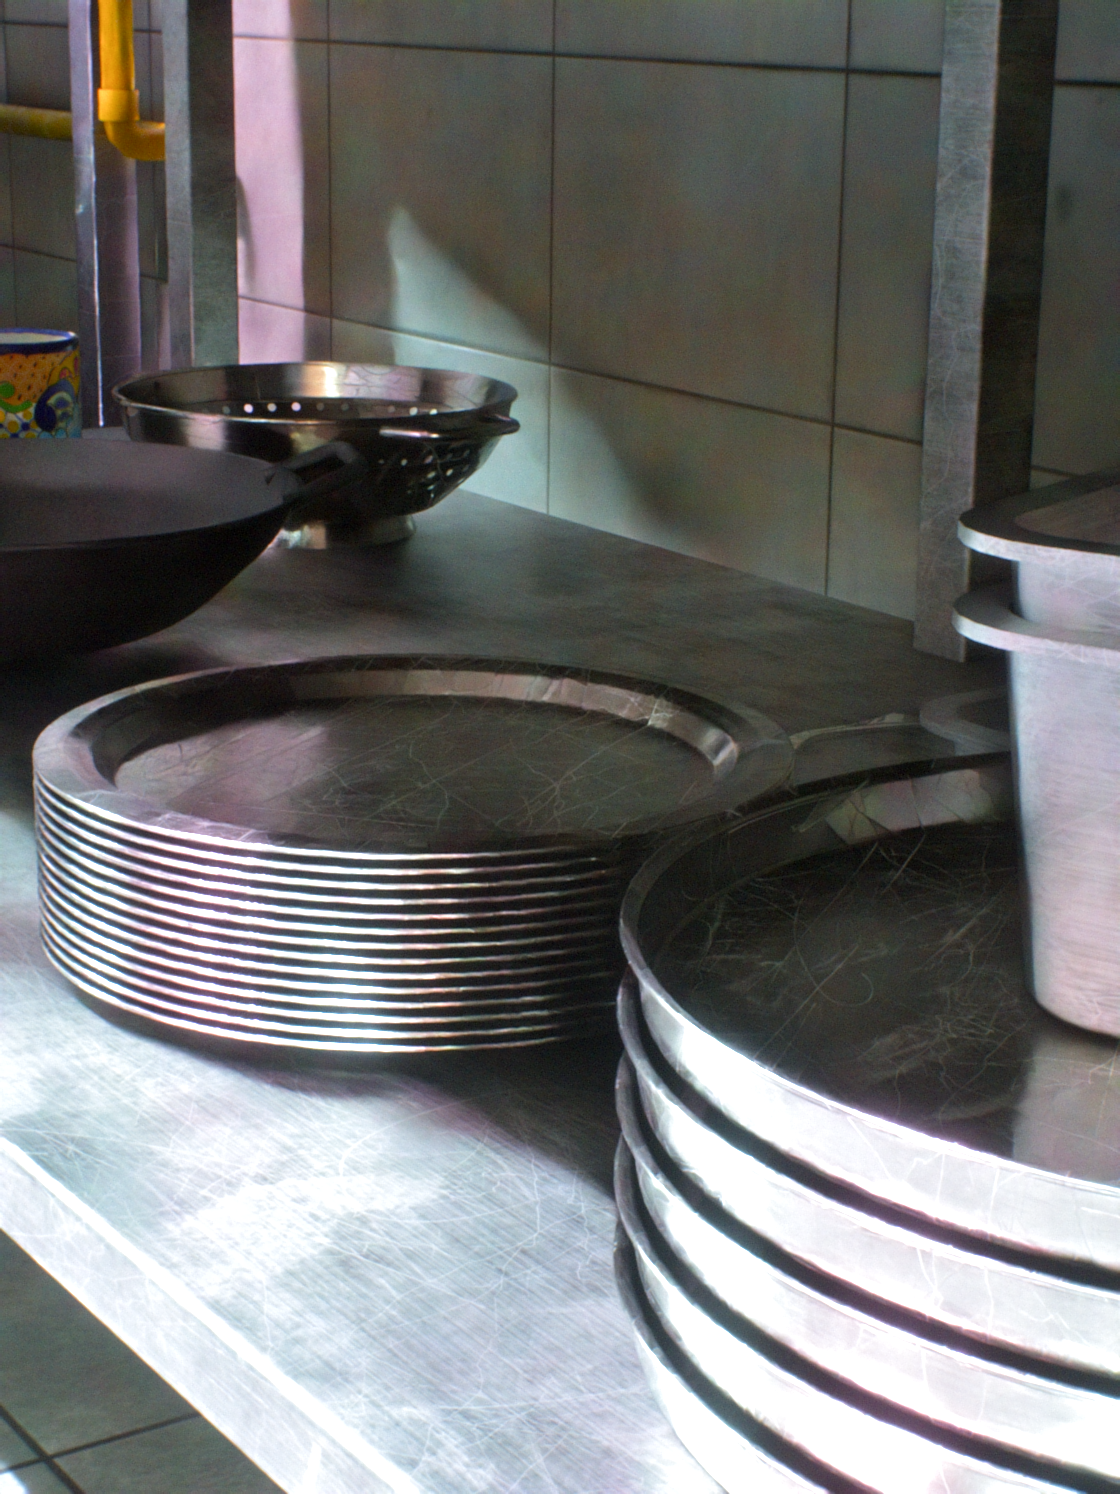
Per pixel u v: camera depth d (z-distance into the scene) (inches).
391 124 79.30
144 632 53.44
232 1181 31.44
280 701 42.03
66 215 98.39
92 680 53.47
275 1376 27.16
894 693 53.34
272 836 34.13
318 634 57.44
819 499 65.54
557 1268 29.44
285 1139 32.59
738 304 67.11
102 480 60.33
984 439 54.75
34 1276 48.48
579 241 72.31
